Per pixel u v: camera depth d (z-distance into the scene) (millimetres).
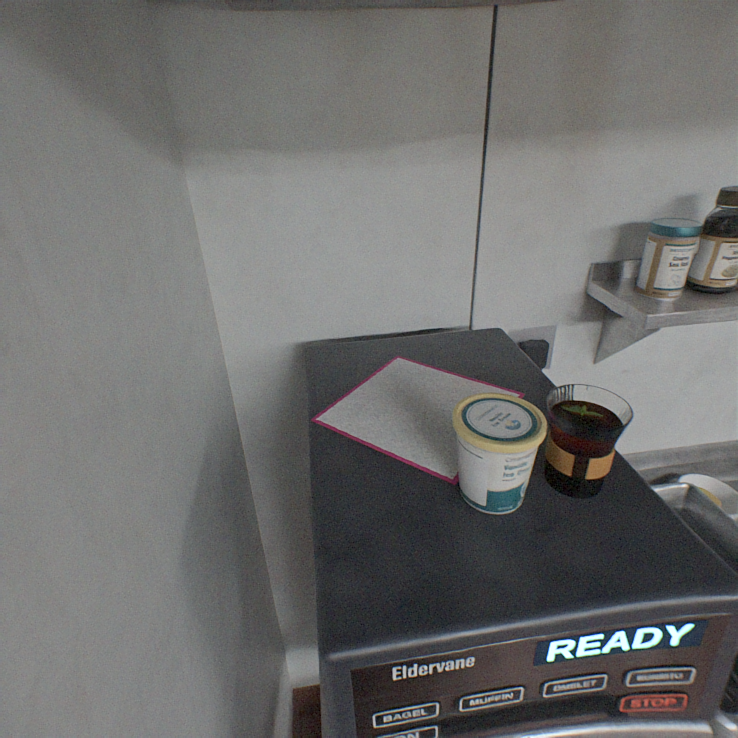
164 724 508
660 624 438
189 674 588
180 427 650
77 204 418
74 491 366
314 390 755
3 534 289
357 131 836
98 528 397
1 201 318
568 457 512
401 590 444
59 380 360
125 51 589
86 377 403
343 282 960
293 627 1450
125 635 429
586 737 518
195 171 827
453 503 536
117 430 452
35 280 343
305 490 1204
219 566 787
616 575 451
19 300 322
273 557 1297
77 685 358
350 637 407
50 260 365
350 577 458
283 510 1224
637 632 440
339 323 1001
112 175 502
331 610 429
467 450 492
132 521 465
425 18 774
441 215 927
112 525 423
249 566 1052
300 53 770
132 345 510
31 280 338
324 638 409
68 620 346
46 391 342
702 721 532
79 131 438
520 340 1088
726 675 489
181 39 739
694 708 508
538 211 953
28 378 323
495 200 929
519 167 907
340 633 410
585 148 909
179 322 696
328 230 907
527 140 886
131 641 440
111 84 529
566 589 440
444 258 969
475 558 472
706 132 931
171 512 580
